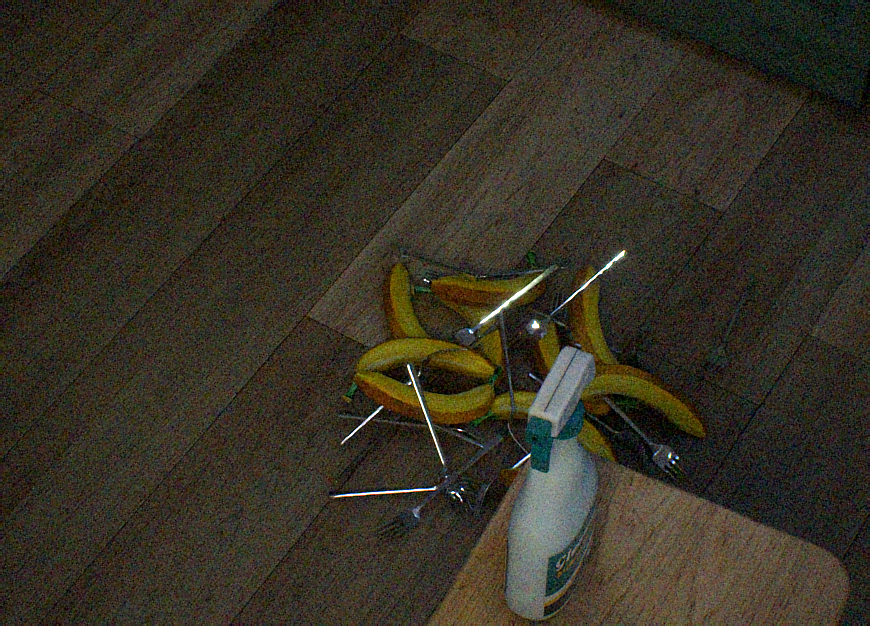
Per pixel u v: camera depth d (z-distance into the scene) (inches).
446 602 67.11
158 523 99.55
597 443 101.19
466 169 114.57
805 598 67.25
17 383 104.88
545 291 109.02
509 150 115.52
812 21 111.63
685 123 116.98
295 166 114.66
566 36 121.47
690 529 68.97
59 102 117.78
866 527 99.66
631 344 106.03
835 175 114.53
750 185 113.98
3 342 106.57
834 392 104.87
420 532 99.36
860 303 108.63
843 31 110.86
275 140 115.91
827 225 112.14
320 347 106.53
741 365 105.95
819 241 111.40
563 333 107.23
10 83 118.76
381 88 118.61
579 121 117.01
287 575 97.75
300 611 96.49
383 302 108.46
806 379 105.39
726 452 102.47
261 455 102.17
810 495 100.83
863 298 108.85
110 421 103.42
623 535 68.80
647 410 104.09
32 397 104.32
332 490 100.88
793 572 67.89
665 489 69.99
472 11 122.80
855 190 113.82
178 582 97.43
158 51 120.48
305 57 120.20
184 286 109.08
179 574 97.72
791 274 109.88
